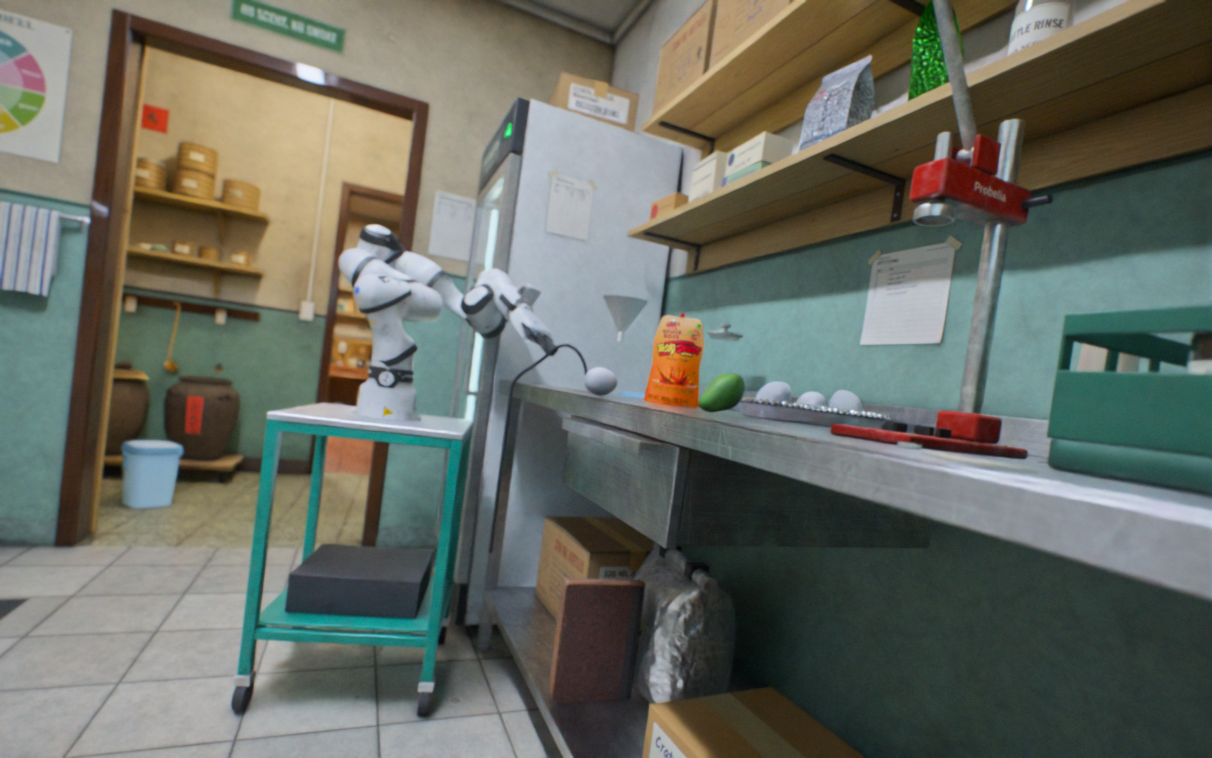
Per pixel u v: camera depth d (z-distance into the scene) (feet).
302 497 11.567
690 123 6.209
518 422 6.620
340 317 25.299
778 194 4.667
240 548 8.327
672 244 6.661
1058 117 3.046
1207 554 1.011
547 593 5.936
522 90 9.421
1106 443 1.690
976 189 2.335
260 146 12.846
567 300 6.737
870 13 4.169
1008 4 3.526
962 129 2.393
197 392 11.537
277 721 4.632
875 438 2.264
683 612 4.206
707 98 5.645
